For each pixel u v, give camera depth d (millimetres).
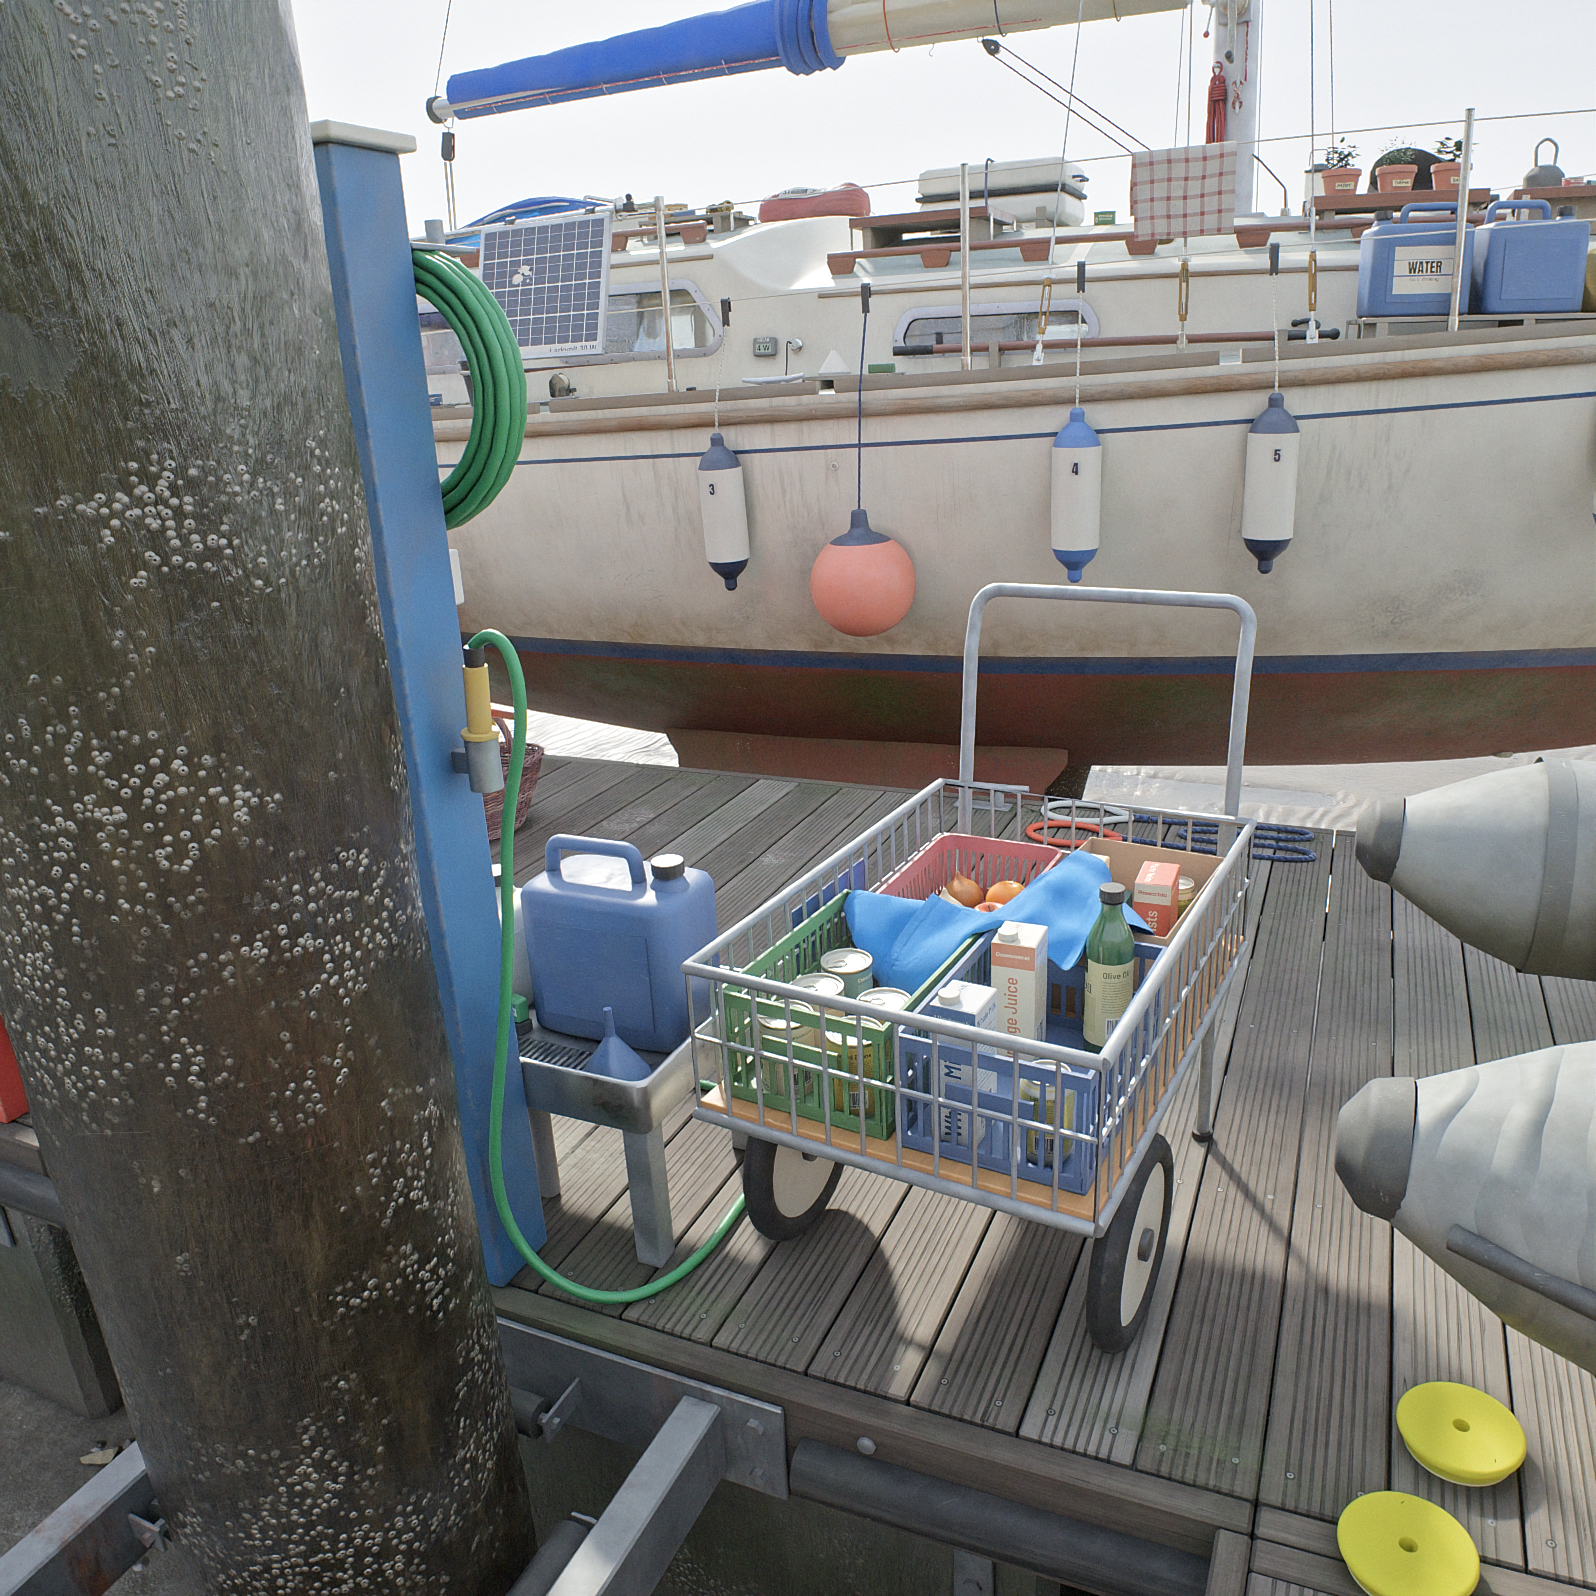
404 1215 1266
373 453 1450
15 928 1061
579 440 4311
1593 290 3494
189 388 954
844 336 4318
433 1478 1352
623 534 4408
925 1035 1626
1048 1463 1502
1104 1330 1553
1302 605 3918
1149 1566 1432
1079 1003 1765
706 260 4471
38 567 945
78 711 984
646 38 5116
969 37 4690
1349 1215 1907
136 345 921
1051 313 4062
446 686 1609
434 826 1612
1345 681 4179
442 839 1629
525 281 4189
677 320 4568
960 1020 1473
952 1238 1910
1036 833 3476
